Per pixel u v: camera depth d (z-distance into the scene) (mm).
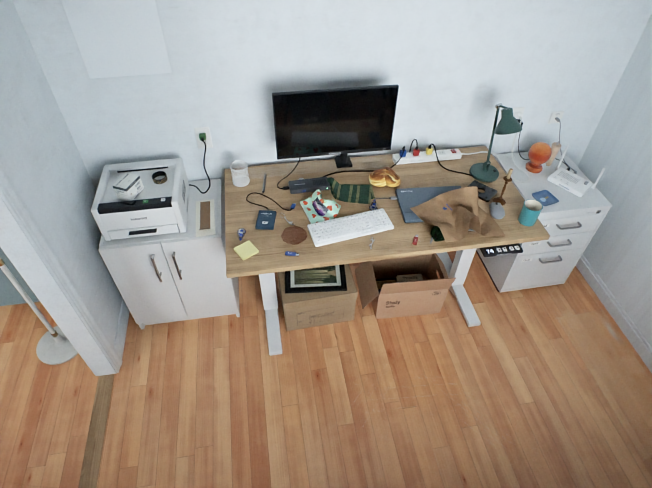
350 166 2274
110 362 2196
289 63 1974
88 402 2159
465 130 2395
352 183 2188
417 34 1977
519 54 2128
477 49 2075
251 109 2100
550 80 2260
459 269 2550
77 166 2067
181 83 1954
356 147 2092
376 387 2242
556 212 2197
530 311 2578
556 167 2400
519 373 2305
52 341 2360
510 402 2195
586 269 2730
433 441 2060
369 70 2061
